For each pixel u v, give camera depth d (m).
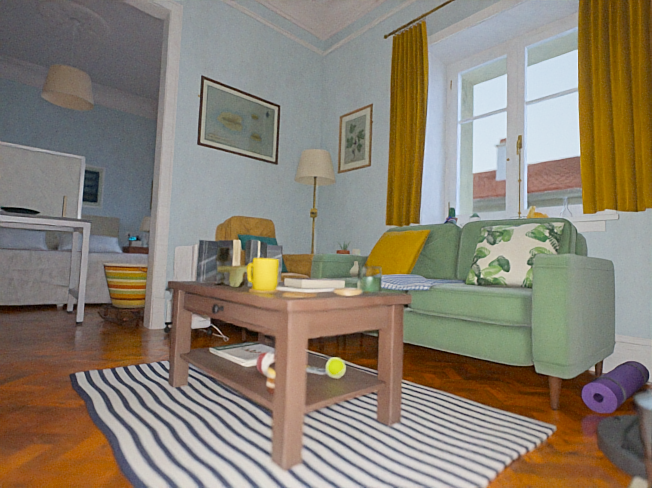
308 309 0.941
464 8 2.736
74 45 4.587
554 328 1.376
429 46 2.937
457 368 1.937
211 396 1.389
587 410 1.406
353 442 1.068
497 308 1.527
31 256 3.502
